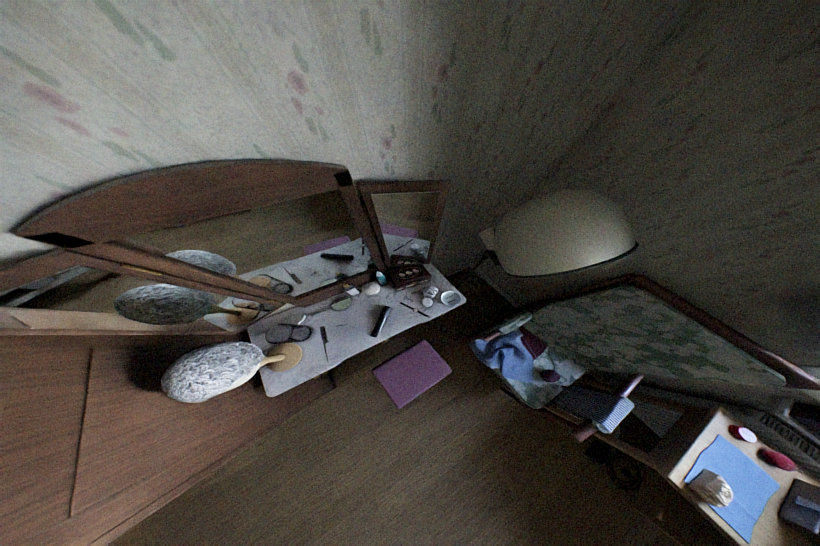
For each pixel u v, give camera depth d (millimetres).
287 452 1069
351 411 1184
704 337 589
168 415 441
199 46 184
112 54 168
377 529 929
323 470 1035
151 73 185
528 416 1207
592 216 360
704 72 416
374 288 840
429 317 816
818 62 333
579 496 1019
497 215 956
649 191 589
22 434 291
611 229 362
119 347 444
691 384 838
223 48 190
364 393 1240
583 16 312
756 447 623
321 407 1190
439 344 1434
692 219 554
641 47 421
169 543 881
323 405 1196
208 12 171
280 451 1070
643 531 959
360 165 372
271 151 286
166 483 378
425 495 998
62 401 338
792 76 354
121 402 393
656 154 535
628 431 1184
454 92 328
